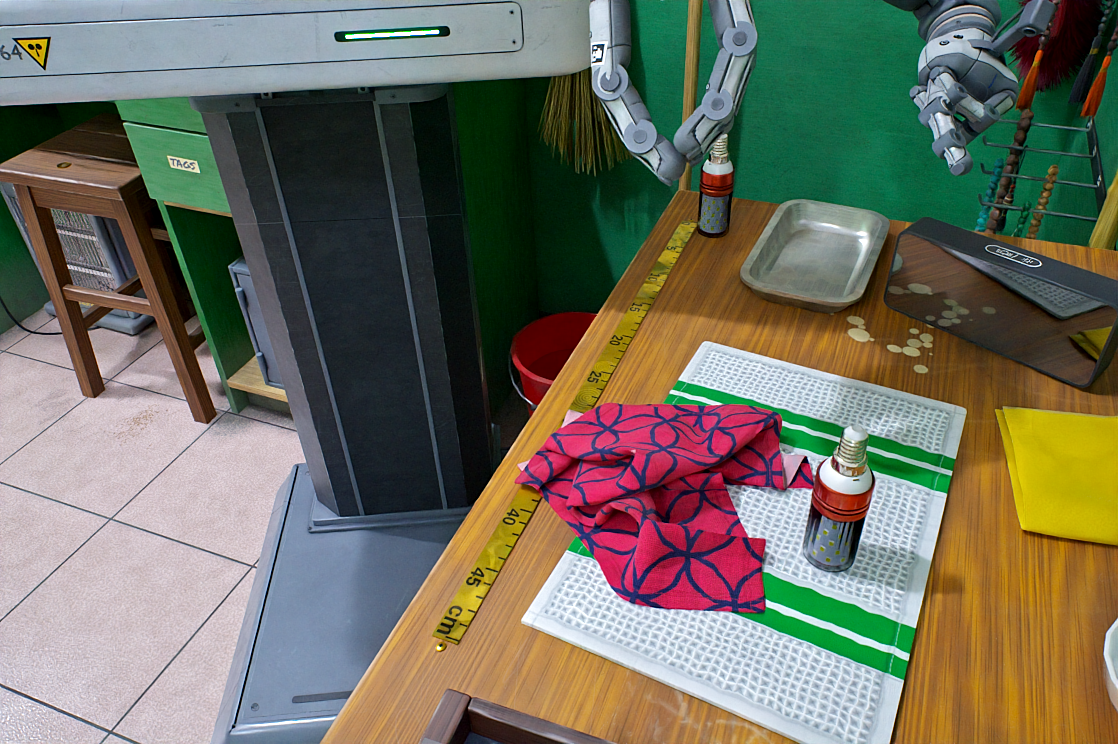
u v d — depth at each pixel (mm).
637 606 484
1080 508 518
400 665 464
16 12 638
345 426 1206
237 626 1503
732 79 449
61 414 1974
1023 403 614
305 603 1215
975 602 484
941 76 743
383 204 1006
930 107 738
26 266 2261
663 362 665
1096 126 1205
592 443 562
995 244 643
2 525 1711
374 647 1154
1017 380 634
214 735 1127
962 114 753
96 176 1651
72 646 1485
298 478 1412
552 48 680
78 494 1771
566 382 650
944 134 723
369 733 435
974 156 1475
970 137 757
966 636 467
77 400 2012
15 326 2263
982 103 741
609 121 1596
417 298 1087
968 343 671
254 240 1036
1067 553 509
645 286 749
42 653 1476
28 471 1830
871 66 1453
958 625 473
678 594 486
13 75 663
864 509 467
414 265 1058
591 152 1640
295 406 1212
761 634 467
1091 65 860
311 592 1229
